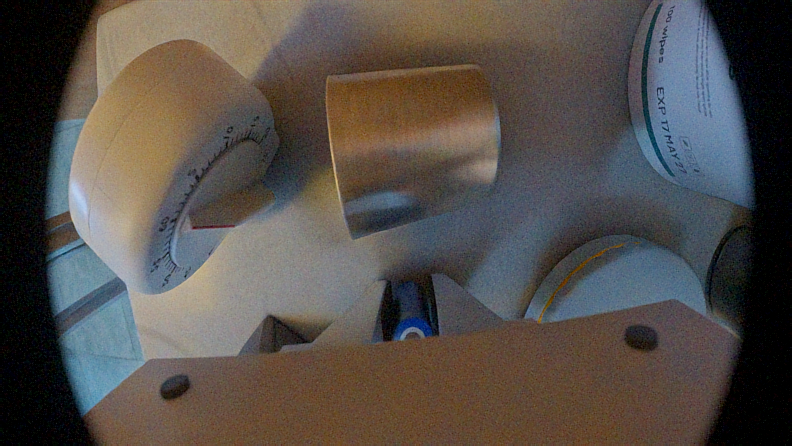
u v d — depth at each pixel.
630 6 0.126
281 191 0.143
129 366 1.153
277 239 0.148
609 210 0.145
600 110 0.135
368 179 0.094
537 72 0.132
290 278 0.152
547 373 0.052
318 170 0.141
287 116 0.136
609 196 0.143
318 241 0.148
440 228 0.146
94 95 0.470
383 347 0.067
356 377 0.059
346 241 0.148
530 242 0.148
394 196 0.098
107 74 0.131
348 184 0.093
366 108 0.093
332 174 0.141
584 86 0.133
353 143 0.091
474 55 0.131
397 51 0.131
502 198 0.144
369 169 0.093
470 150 0.097
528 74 0.133
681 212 0.145
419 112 0.094
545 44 0.130
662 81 0.109
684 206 0.144
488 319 0.096
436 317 0.117
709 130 0.092
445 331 0.085
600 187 0.142
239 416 0.051
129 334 1.123
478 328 0.084
